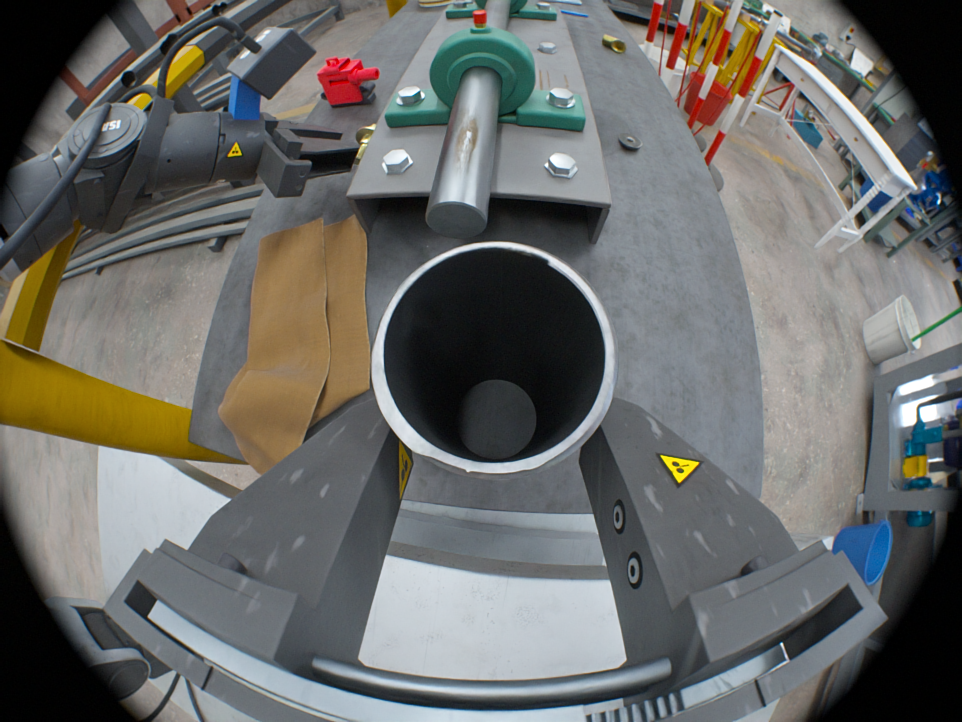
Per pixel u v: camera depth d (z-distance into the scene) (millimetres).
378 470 79
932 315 978
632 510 61
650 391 225
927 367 473
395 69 369
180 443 249
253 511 58
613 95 330
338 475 72
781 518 839
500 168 227
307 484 68
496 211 275
